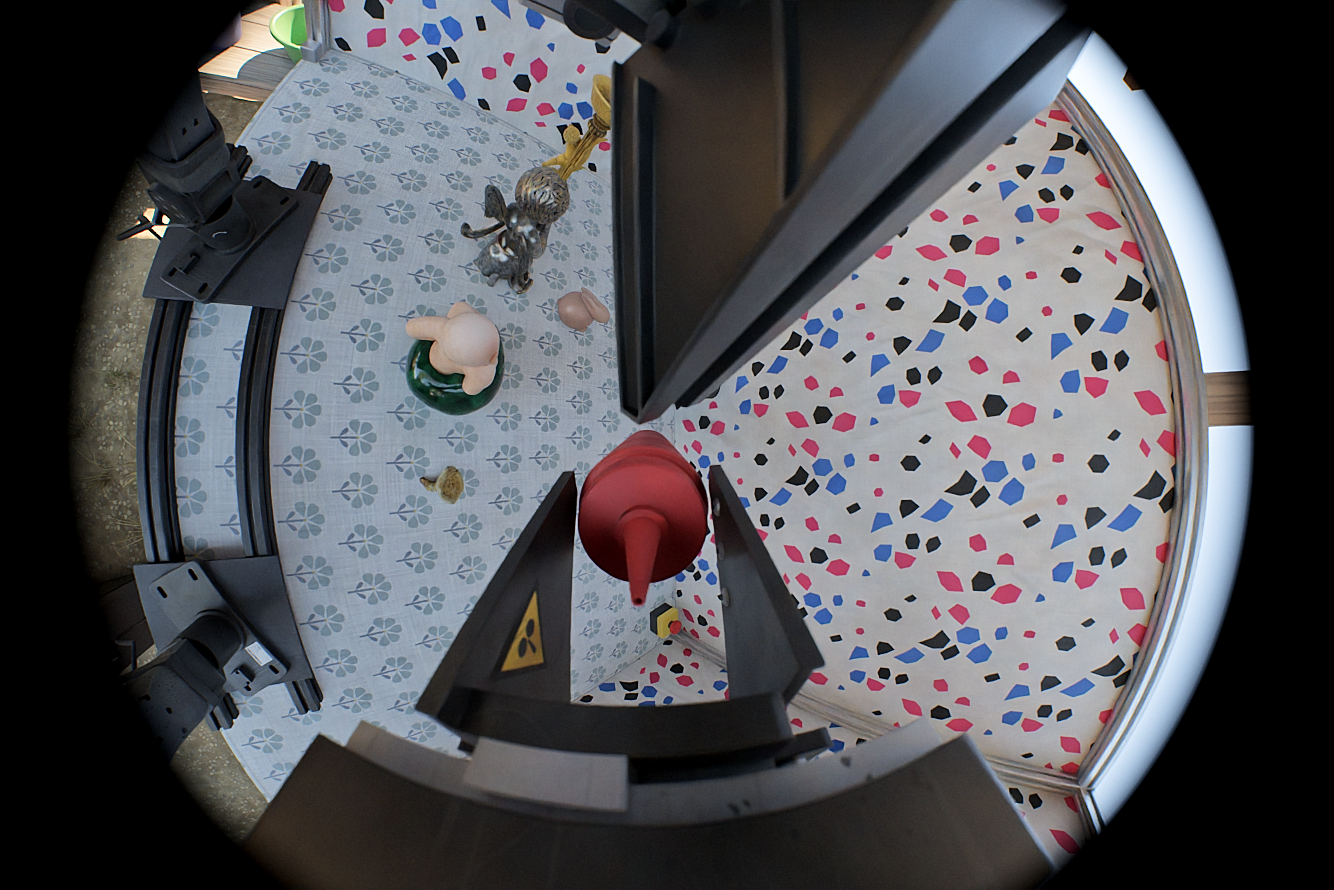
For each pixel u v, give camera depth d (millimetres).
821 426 465
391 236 266
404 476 302
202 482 106
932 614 295
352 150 189
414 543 303
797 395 500
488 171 359
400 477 298
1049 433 196
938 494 315
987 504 258
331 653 189
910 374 349
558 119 378
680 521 81
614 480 80
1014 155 158
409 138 245
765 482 549
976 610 246
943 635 275
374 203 236
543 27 195
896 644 327
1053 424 191
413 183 271
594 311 469
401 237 277
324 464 223
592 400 554
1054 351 184
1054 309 176
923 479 333
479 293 380
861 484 408
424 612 297
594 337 559
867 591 382
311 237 183
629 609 605
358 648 217
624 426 617
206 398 111
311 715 140
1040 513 199
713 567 640
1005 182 184
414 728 237
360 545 248
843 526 427
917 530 334
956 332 290
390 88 191
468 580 355
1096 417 144
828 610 429
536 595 56
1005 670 189
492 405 404
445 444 348
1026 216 177
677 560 82
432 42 164
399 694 239
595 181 548
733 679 60
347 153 185
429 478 328
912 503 344
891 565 358
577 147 336
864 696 345
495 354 246
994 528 247
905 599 332
